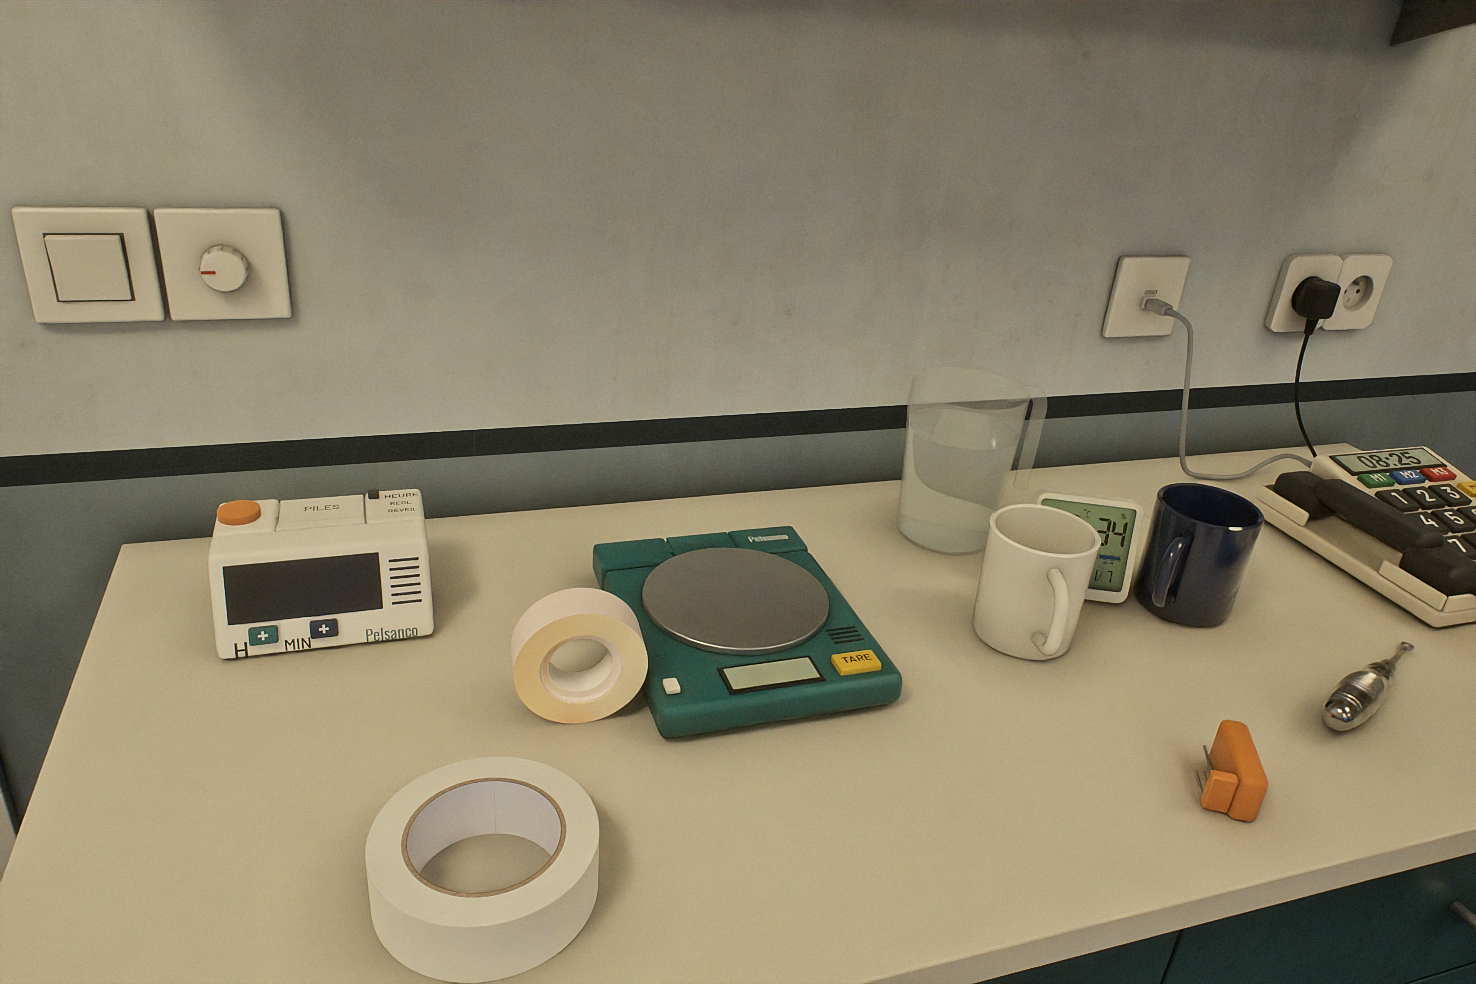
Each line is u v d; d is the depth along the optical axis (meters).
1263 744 0.711
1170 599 0.819
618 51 0.795
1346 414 1.229
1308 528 0.971
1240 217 1.052
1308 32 0.983
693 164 0.851
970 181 0.938
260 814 0.585
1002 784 0.655
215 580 0.693
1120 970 0.631
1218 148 1.007
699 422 0.958
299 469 0.858
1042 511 0.803
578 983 0.505
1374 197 1.097
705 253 0.888
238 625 0.700
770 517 0.950
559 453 0.926
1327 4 0.976
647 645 0.707
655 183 0.848
